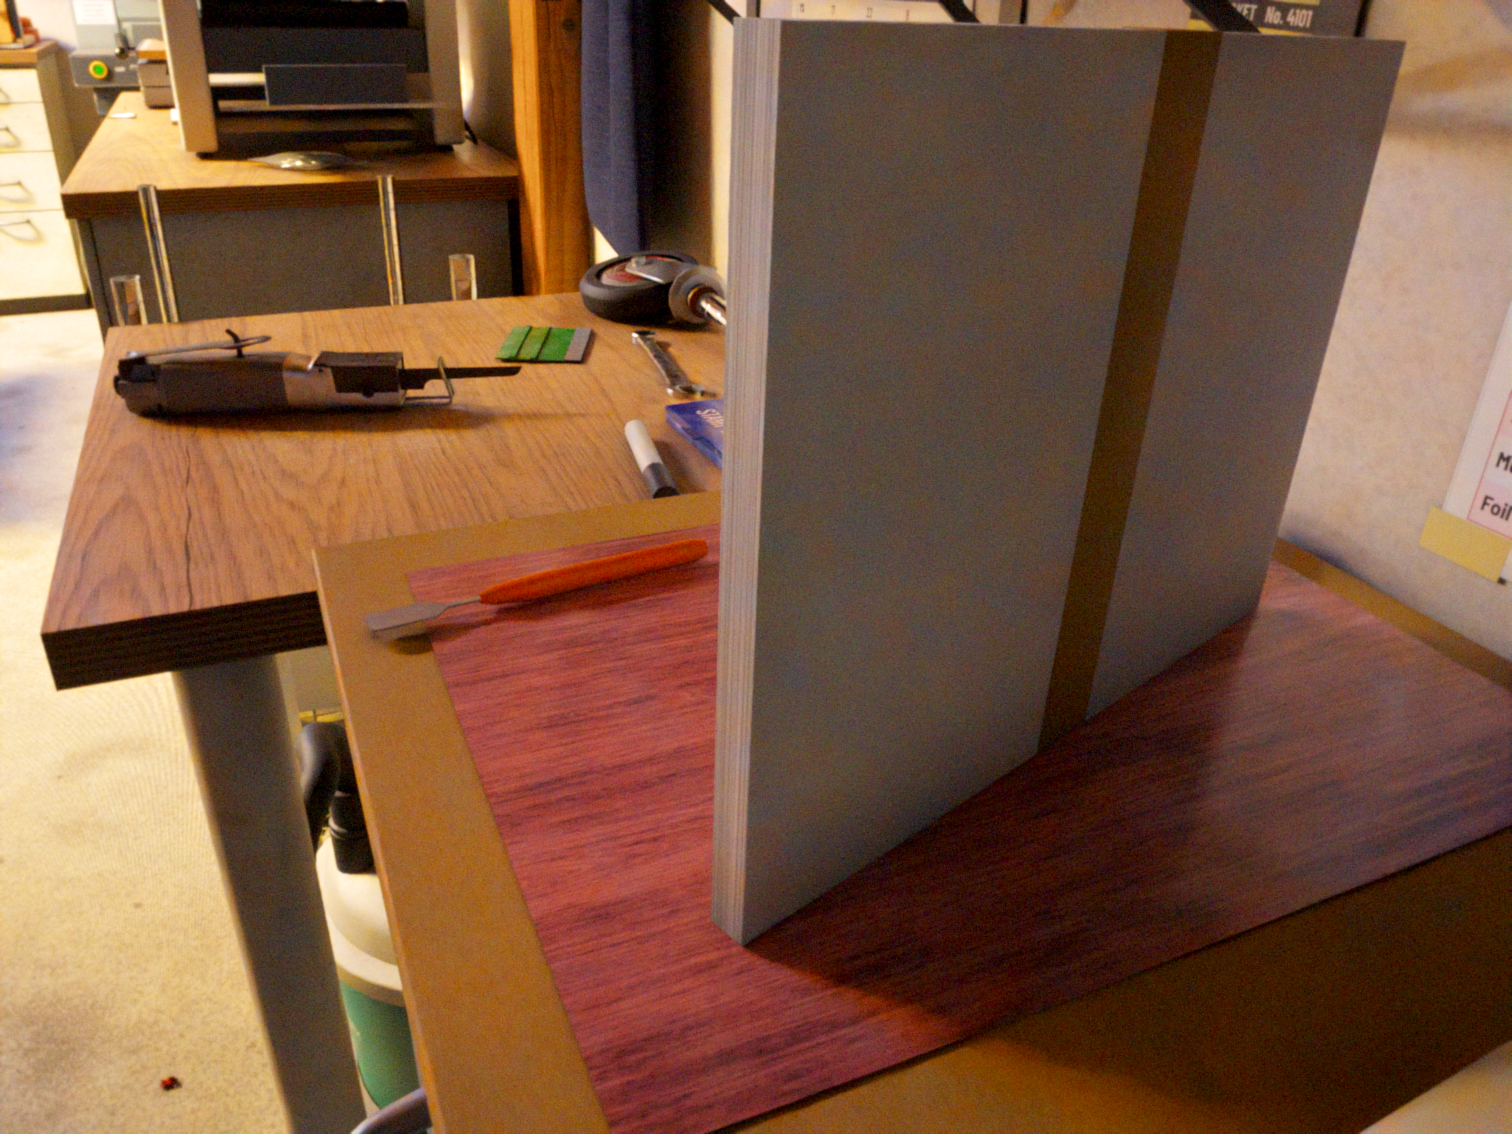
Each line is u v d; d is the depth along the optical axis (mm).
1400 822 366
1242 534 450
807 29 208
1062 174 278
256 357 826
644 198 1222
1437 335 493
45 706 1916
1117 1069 279
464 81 2294
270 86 1592
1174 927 321
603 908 321
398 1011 1041
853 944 312
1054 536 343
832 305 240
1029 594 346
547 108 1553
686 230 1298
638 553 497
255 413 837
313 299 1742
